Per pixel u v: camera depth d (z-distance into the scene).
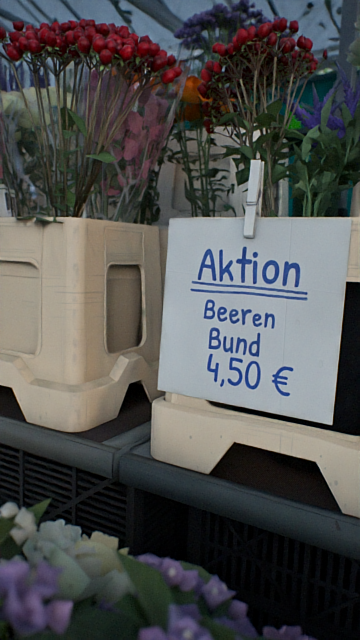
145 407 0.757
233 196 1.105
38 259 0.662
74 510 0.692
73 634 0.252
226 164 1.126
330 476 0.465
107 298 0.720
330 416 0.472
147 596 0.232
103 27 0.565
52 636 0.252
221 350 0.527
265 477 0.535
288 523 0.474
